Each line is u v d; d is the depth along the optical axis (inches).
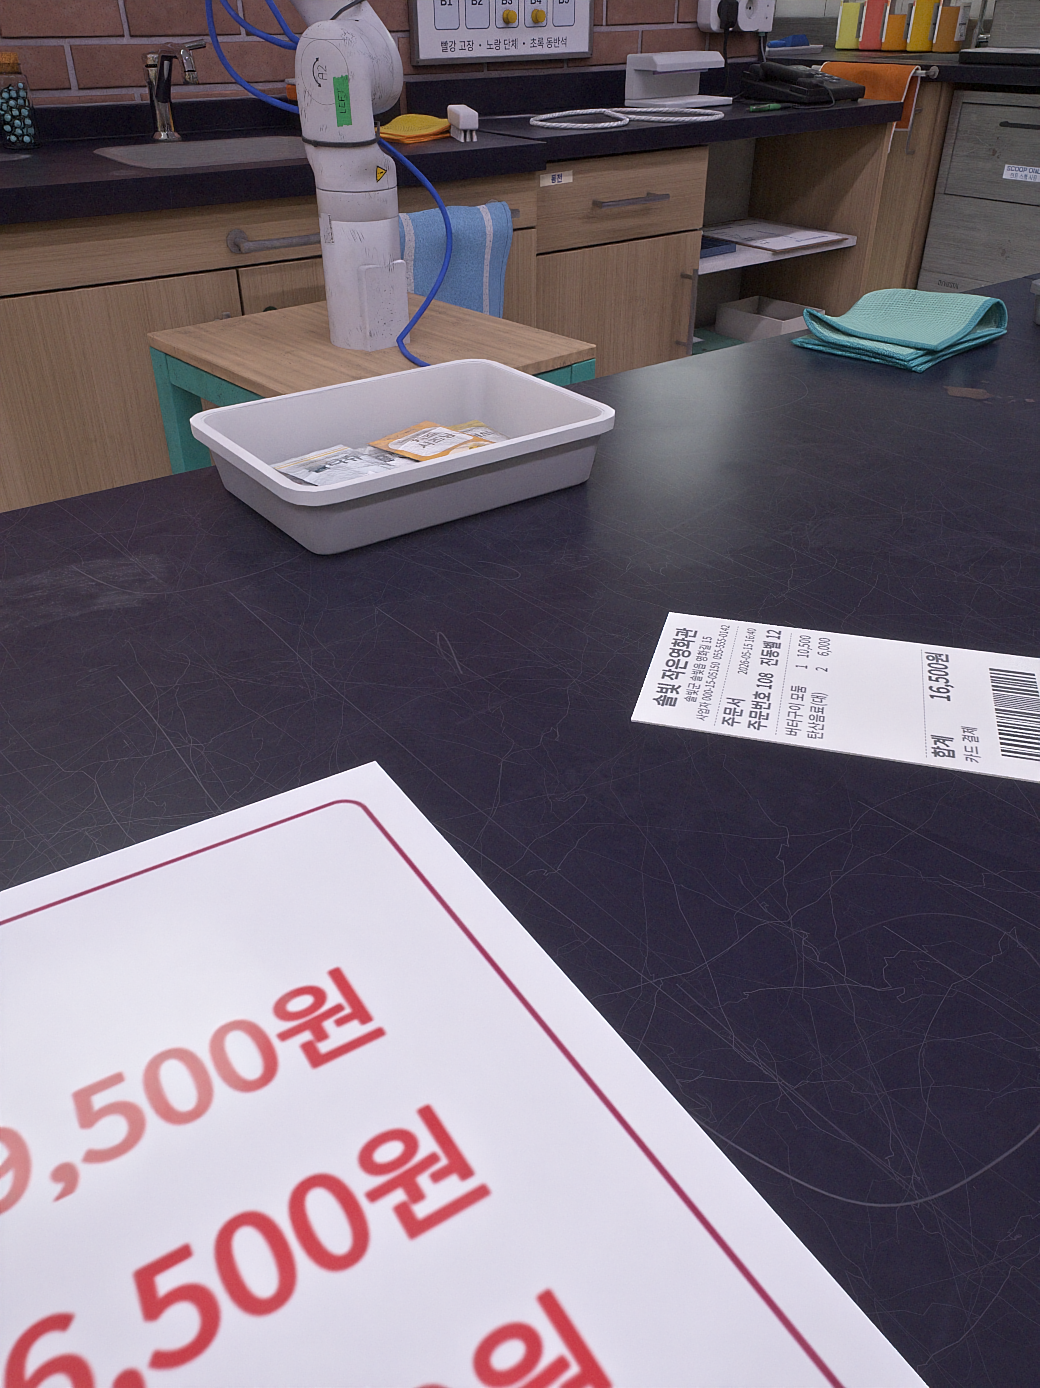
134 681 15.80
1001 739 14.44
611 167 77.75
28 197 54.72
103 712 15.12
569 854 12.59
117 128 71.56
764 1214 8.86
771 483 22.05
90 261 58.28
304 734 14.66
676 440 24.19
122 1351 8.02
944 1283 8.46
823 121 86.63
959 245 135.88
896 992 10.86
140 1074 10.02
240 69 74.98
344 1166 9.23
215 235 61.44
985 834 12.88
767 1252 8.60
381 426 23.65
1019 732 14.57
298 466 21.71
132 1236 8.74
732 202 104.41
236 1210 8.91
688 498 21.43
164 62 67.00
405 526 19.87
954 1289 8.43
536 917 11.74
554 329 80.76
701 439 24.23
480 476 20.25
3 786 13.73
